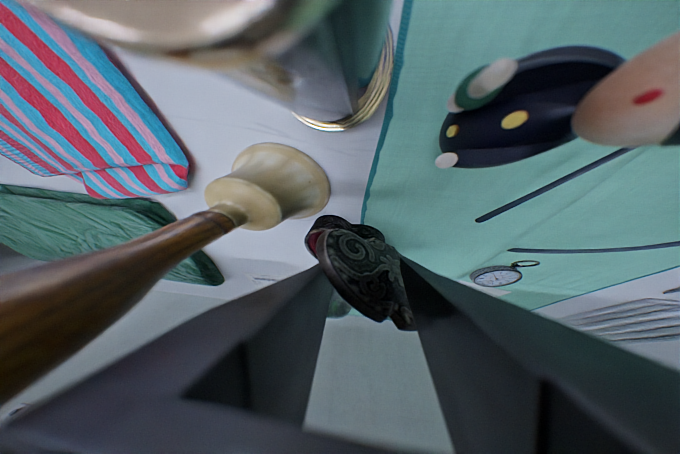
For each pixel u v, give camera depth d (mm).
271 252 201
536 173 98
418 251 166
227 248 206
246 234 179
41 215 162
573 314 233
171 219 168
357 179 115
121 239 187
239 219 72
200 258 213
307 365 52
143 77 86
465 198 116
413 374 288
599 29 59
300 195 101
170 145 103
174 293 404
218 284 258
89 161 109
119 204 154
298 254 197
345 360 300
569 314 234
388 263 92
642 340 180
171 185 124
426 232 145
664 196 99
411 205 125
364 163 106
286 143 103
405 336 345
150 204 151
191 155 116
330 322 362
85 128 97
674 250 129
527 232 129
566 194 98
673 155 84
